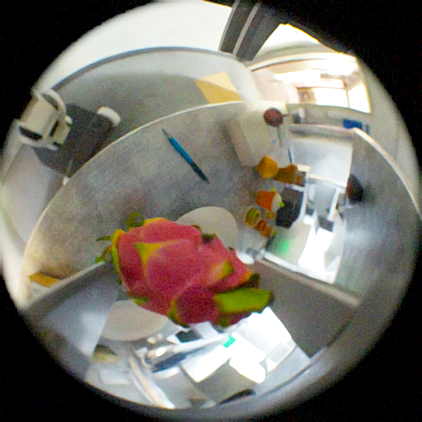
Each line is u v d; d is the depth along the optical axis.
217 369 0.776
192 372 0.605
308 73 0.984
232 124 0.226
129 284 0.054
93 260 0.142
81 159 0.444
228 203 0.322
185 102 0.901
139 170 0.167
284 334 1.411
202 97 0.976
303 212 1.735
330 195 1.620
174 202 0.224
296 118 1.164
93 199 0.130
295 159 1.344
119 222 0.167
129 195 0.168
